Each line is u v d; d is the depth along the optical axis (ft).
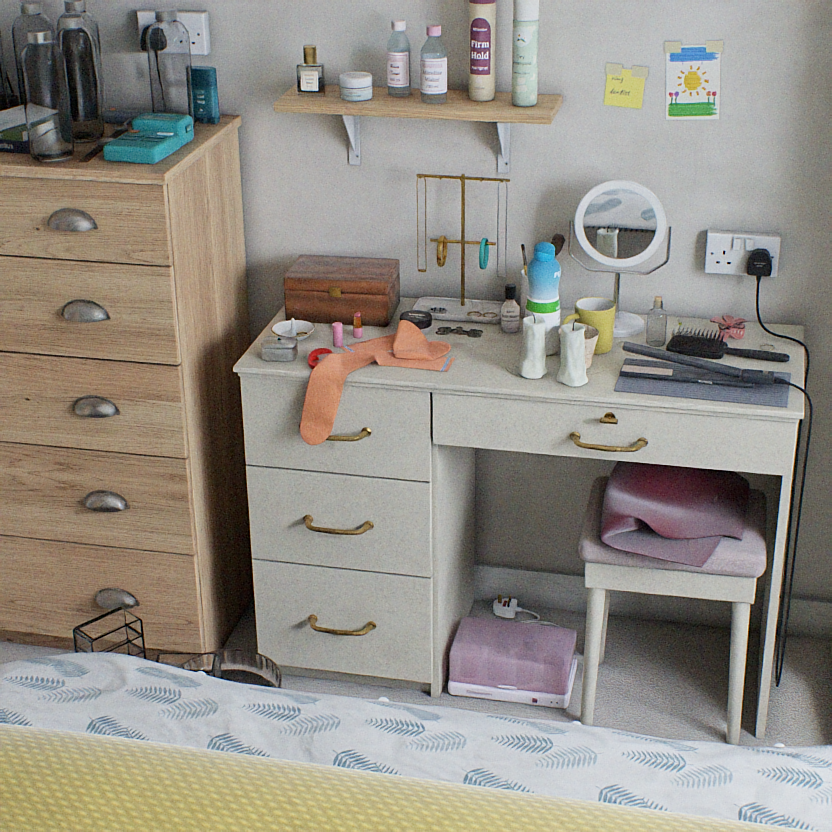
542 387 9.723
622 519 9.812
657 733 10.583
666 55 10.075
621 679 11.158
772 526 10.894
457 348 10.305
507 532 11.877
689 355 10.136
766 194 10.324
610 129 10.369
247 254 11.358
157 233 9.785
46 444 10.664
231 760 6.592
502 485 11.711
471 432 9.933
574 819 6.212
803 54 9.888
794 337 10.411
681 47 10.033
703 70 10.064
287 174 11.020
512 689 10.869
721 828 6.163
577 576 11.849
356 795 6.361
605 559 9.970
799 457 11.078
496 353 10.221
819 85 9.948
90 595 11.142
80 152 10.024
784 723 10.668
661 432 9.638
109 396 10.384
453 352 10.245
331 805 6.313
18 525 11.016
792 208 10.325
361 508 10.360
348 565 10.579
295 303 10.692
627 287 10.818
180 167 9.803
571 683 10.958
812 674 11.187
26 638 11.619
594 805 6.324
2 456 10.790
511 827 6.178
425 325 10.482
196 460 10.646
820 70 9.907
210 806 6.349
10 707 7.316
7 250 10.078
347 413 10.074
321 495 10.386
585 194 10.258
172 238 9.852
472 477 11.548
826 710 10.796
